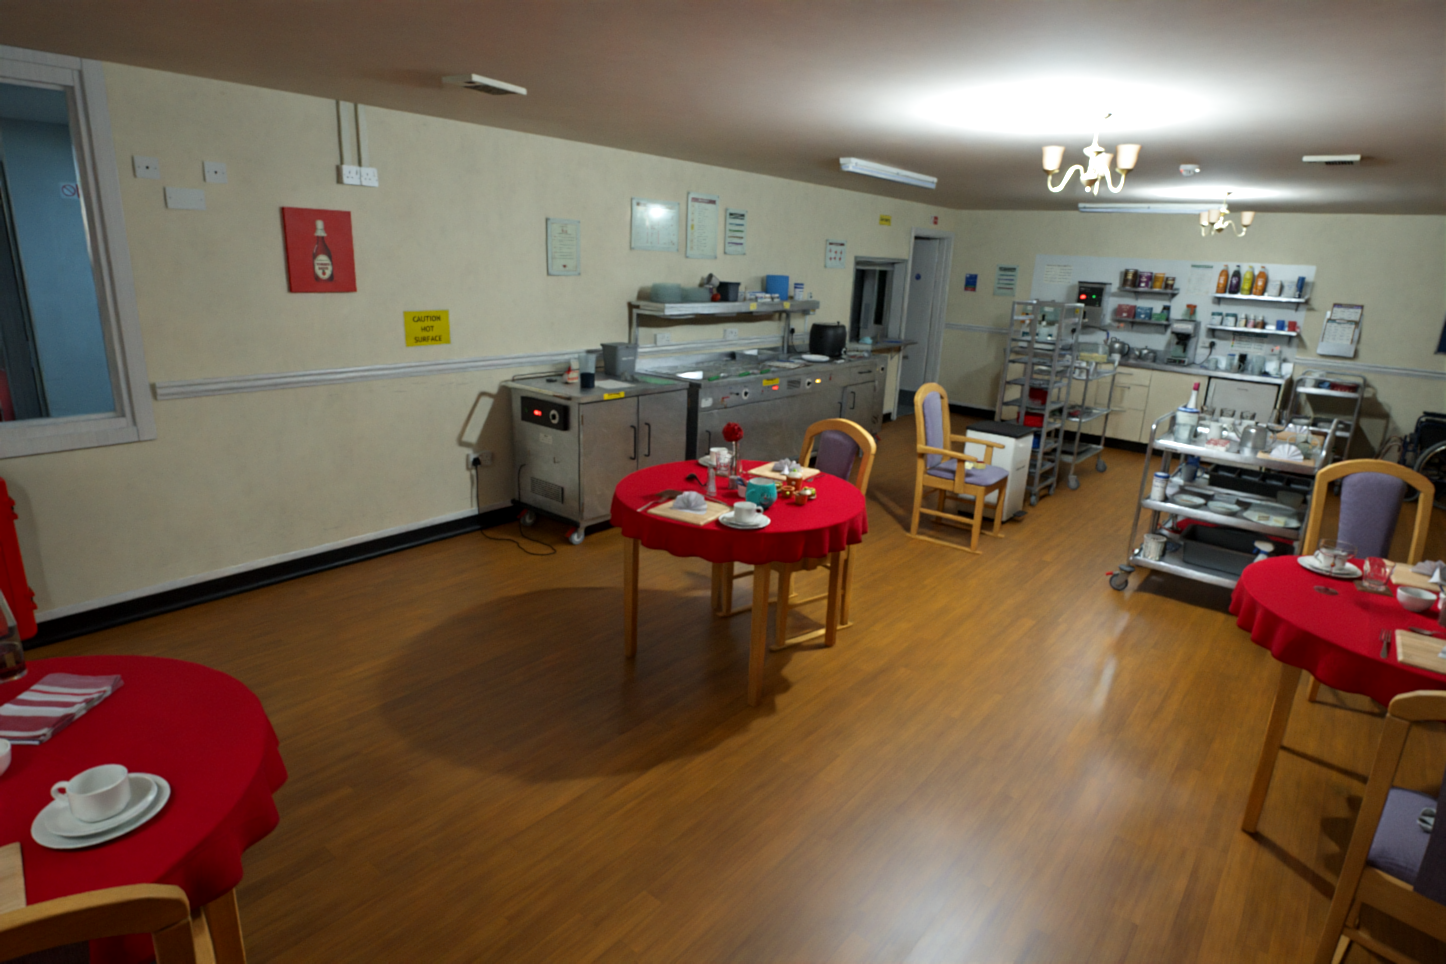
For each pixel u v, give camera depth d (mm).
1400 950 2109
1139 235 8093
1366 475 3508
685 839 2413
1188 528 4516
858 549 4927
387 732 2863
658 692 3217
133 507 3501
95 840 1256
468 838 2371
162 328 3447
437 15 2308
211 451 3701
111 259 3241
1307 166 4360
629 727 2970
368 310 4143
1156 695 3370
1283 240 7344
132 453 3456
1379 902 1757
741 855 2359
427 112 4059
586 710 3066
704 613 3947
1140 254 8120
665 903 2169
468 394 4713
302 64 3038
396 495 4486
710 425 5431
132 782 1383
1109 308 8398
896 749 2913
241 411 3767
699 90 3215
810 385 6286
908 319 9706
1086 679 3479
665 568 4485
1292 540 4856
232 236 3584
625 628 3453
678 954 2011
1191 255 7837
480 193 4501
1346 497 3538
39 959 895
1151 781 2791
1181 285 7937
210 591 3819
